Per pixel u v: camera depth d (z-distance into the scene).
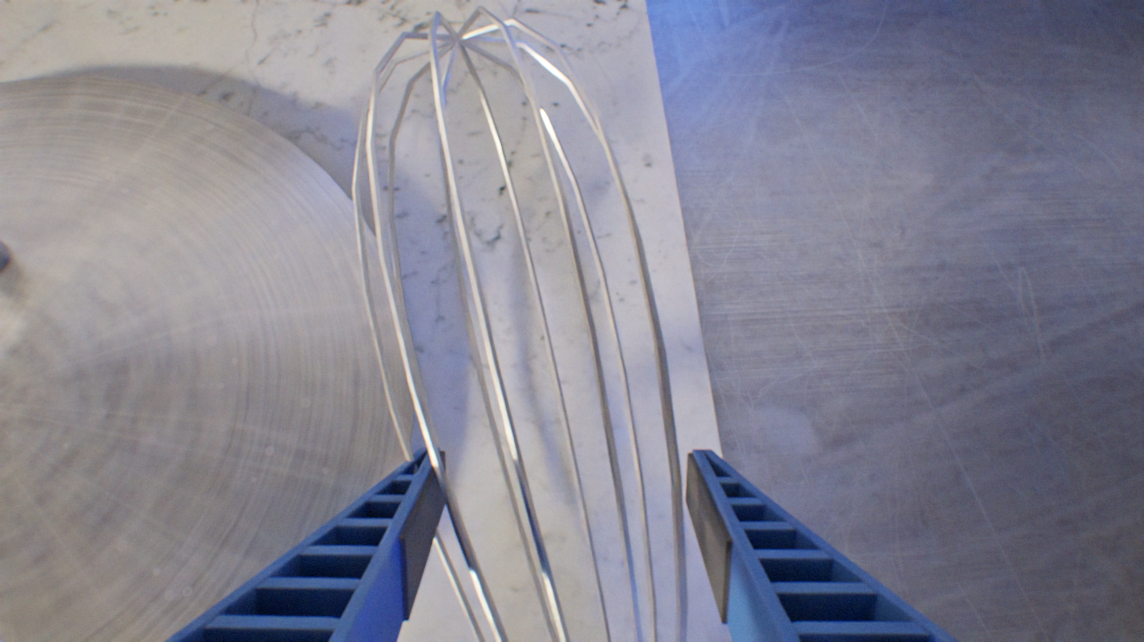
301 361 0.165
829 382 0.188
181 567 0.145
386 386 0.144
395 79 0.210
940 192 0.215
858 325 0.195
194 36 0.210
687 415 0.179
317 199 0.185
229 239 0.174
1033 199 0.217
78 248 0.167
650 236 0.197
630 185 0.203
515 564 0.162
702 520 0.129
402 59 0.165
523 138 0.206
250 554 0.149
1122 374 0.196
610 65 0.219
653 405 0.179
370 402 0.166
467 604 0.134
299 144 0.199
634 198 0.202
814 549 0.108
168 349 0.160
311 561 0.105
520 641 0.156
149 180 0.178
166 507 0.148
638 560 0.165
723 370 0.187
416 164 0.200
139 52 0.207
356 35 0.215
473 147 0.204
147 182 0.178
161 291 0.165
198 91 0.203
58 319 0.160
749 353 0.190
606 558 0.164
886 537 0.174
